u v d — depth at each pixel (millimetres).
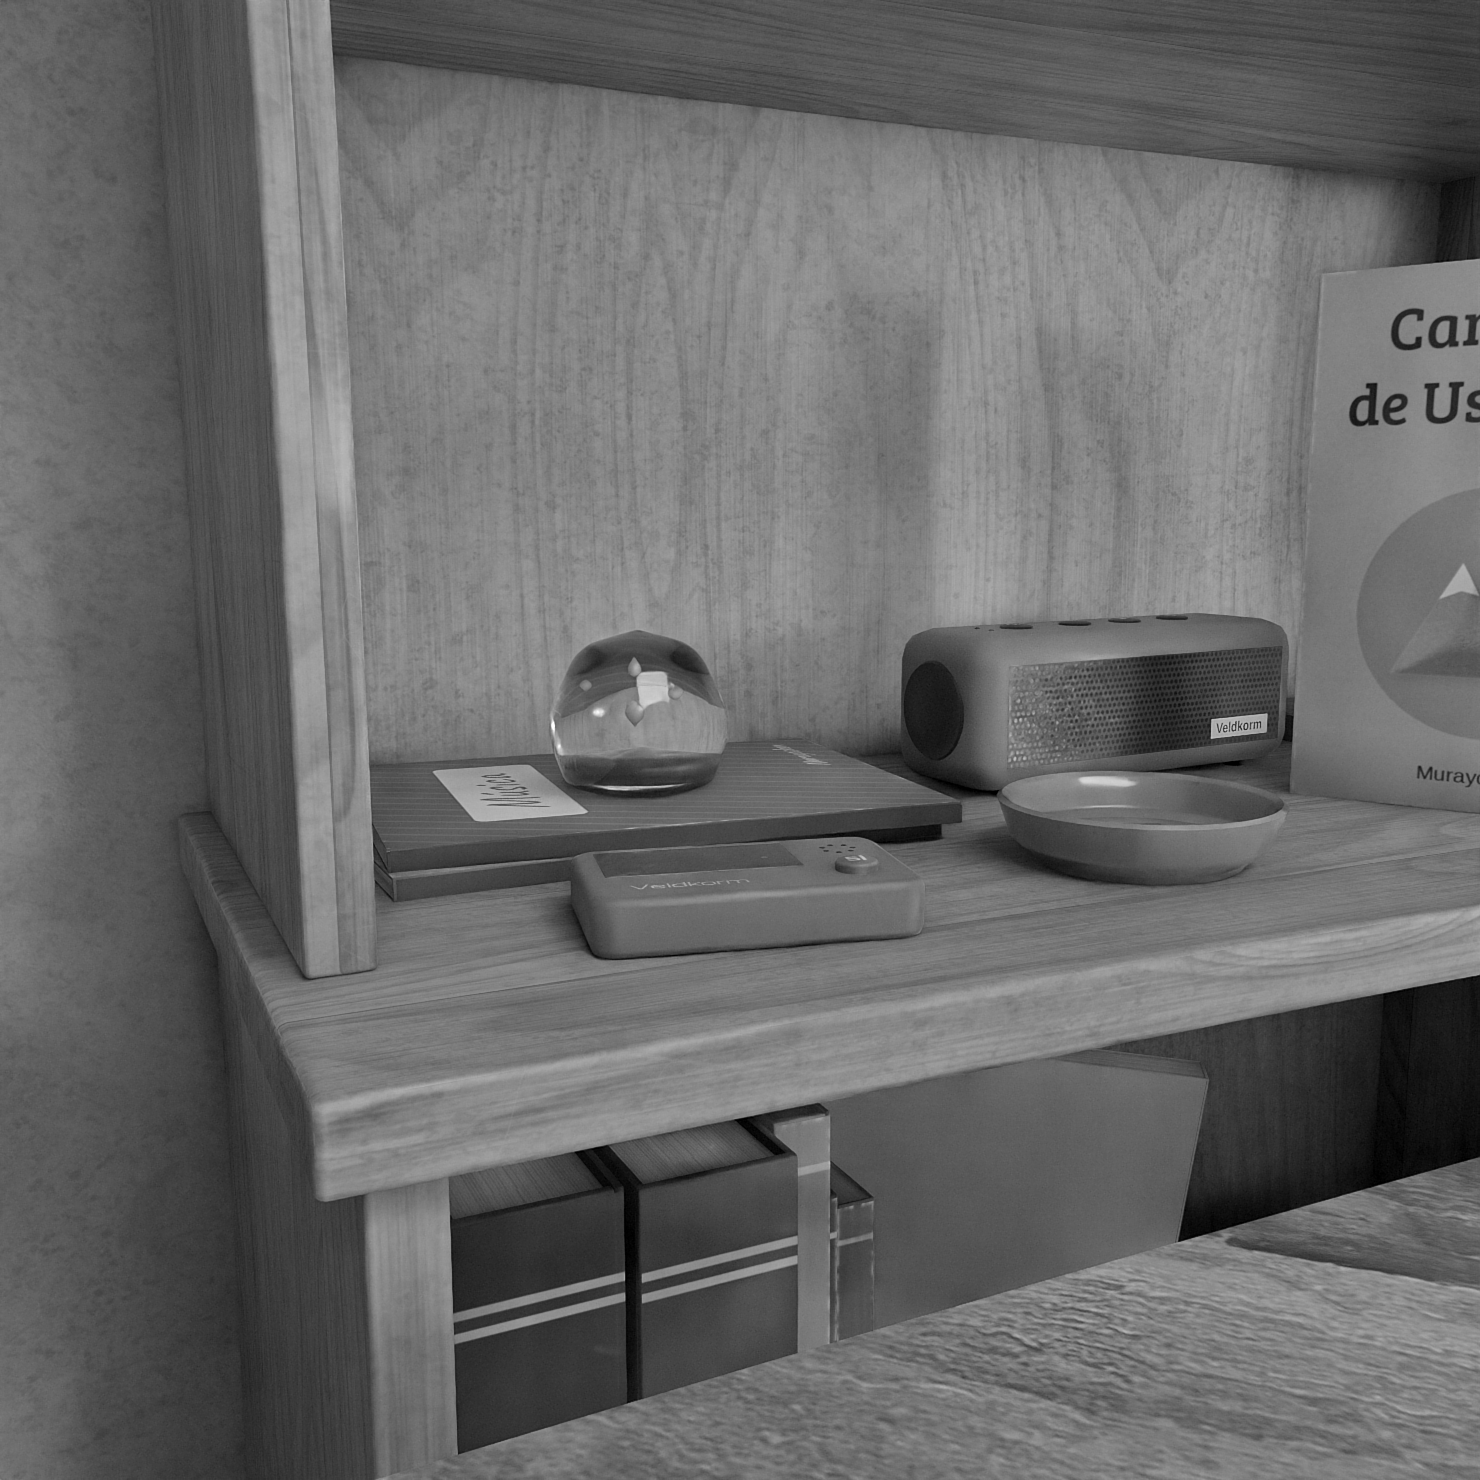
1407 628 618
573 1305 415
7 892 611
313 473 387
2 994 615
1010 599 776
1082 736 654
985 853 547
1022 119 701
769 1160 433
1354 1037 934
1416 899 485
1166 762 686
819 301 705
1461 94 668
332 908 405
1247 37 580
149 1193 652
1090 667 651
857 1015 382
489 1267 402
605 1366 422
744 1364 438
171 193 564
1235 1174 907
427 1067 344
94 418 599
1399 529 614
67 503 599
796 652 727
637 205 661
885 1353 301
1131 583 808
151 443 609
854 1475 264
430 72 616
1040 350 762
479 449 646
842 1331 539
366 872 408
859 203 706
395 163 615
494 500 652
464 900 485
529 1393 413
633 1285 424
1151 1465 267
